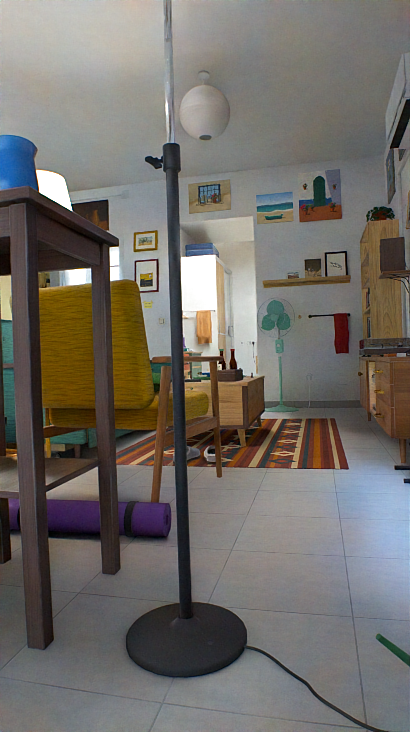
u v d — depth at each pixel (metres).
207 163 5.198
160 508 1.518
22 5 2.737
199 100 3.339
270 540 1.487
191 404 2.118
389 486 2.046
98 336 1.267
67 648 0.939
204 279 7.410
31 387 0.924
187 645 0.901
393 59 3.378
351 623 0.999
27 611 0.936
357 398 5.188
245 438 3.395
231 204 5.461
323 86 3.729
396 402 2.416
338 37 3.130
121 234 5.774
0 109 3.902
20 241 0.922
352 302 5.179
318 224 5.244
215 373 2.275
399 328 4.278
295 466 2.474
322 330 5.258
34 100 3.793
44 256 1.312
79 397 1.815
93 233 1.166
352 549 1.392
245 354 8.803
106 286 1.270
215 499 1.948
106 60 3.316
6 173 1.009
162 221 5.653
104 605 1.110
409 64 2.824
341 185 5.179
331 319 5.234
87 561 1.365
